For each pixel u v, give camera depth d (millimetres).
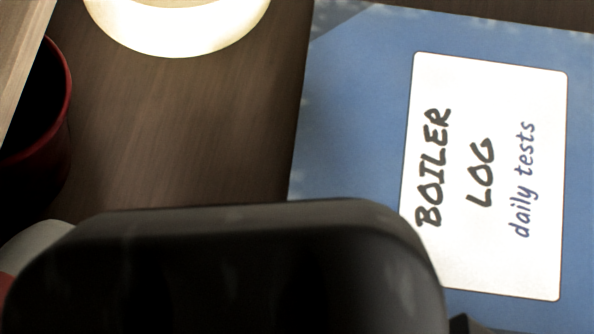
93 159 766
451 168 758
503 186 755
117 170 763
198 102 786
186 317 144
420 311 144
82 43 800
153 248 144
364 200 165
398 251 143
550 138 770
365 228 143
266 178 766
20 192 713
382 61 787
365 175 753
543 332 717
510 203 750
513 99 780
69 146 742
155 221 155
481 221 744
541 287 728
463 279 728
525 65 791
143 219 158
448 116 773
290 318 146
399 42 793
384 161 757
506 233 742
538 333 716
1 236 741
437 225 742
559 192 755
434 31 798
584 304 725
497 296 725
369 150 760
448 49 793
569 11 830
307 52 787
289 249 144
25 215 738
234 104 787
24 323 145
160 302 146
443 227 741
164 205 755
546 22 825
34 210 738
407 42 794
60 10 809
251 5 787
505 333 715
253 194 762
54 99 744
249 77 795
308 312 146
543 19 826
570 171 761
